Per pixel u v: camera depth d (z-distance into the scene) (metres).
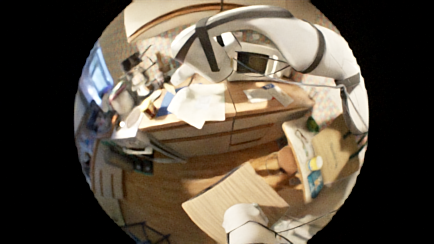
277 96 0.429
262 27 0.056
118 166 0.513
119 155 0.615
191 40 0.097
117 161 0.517
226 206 0.234
